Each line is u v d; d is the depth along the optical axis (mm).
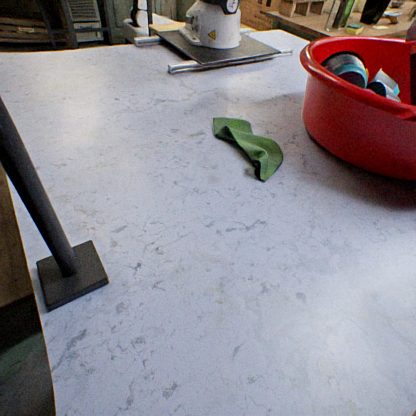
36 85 621
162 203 398
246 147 484
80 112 555
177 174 447
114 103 594
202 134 539
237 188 436
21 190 208
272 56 889
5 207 896
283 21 1628
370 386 259
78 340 263
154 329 276
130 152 477
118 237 350
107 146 483
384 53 634
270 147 511
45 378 962
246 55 811
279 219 396
